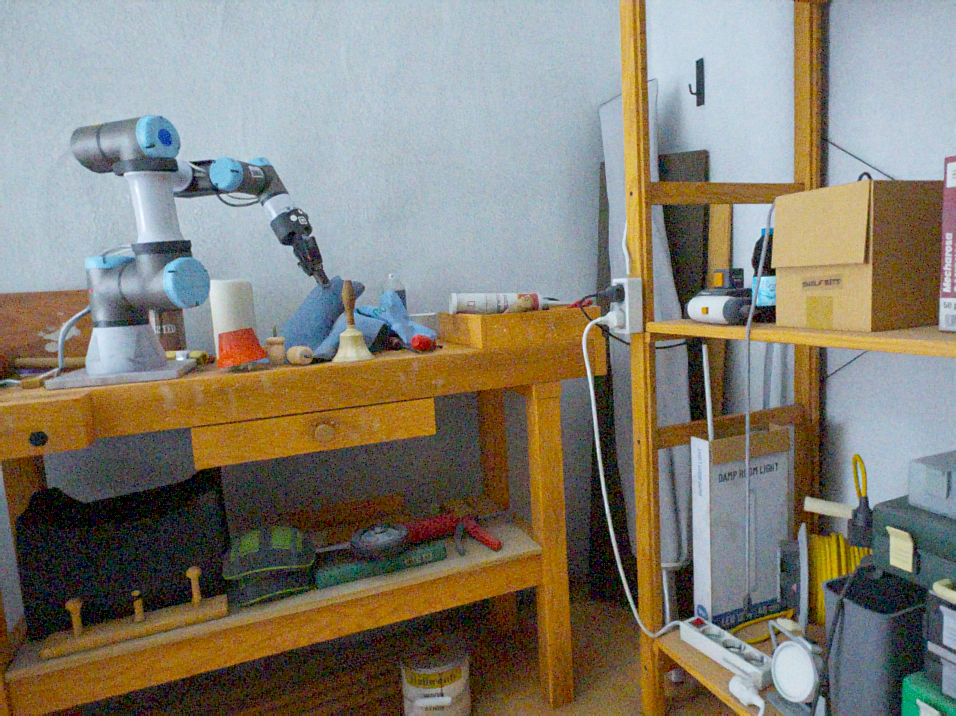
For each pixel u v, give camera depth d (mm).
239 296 1322
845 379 1445
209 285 1128
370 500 1589
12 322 1371
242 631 1181
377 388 1219
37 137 1381
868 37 1313
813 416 1482
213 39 1498
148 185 1048
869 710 946
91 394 1036
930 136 1217
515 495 1919
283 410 1155
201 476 1416
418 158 1714
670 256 1814
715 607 1338
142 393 1065
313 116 1600
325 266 1644
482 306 1426
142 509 1391
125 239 1465
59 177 1403
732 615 1357
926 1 1199
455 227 1767
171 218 1078
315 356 1219
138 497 1381
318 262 1304
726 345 1792
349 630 1260
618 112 1845
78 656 1069
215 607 1173
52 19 1376
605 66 1909
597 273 1918
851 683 970
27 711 1058
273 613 1188
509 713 1446
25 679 1052
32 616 1119
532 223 1862
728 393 1803
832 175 1423
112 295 1098
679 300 1802
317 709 1464
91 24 1403
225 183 1219
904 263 877
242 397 1126
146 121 1019
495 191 1805
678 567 1538
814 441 1487
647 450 1311
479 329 1300
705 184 1322
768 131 1579
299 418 1169
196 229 1519
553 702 1446
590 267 1948
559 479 1399
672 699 1461
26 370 1289
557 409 1381
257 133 1554
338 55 1610
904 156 1268
